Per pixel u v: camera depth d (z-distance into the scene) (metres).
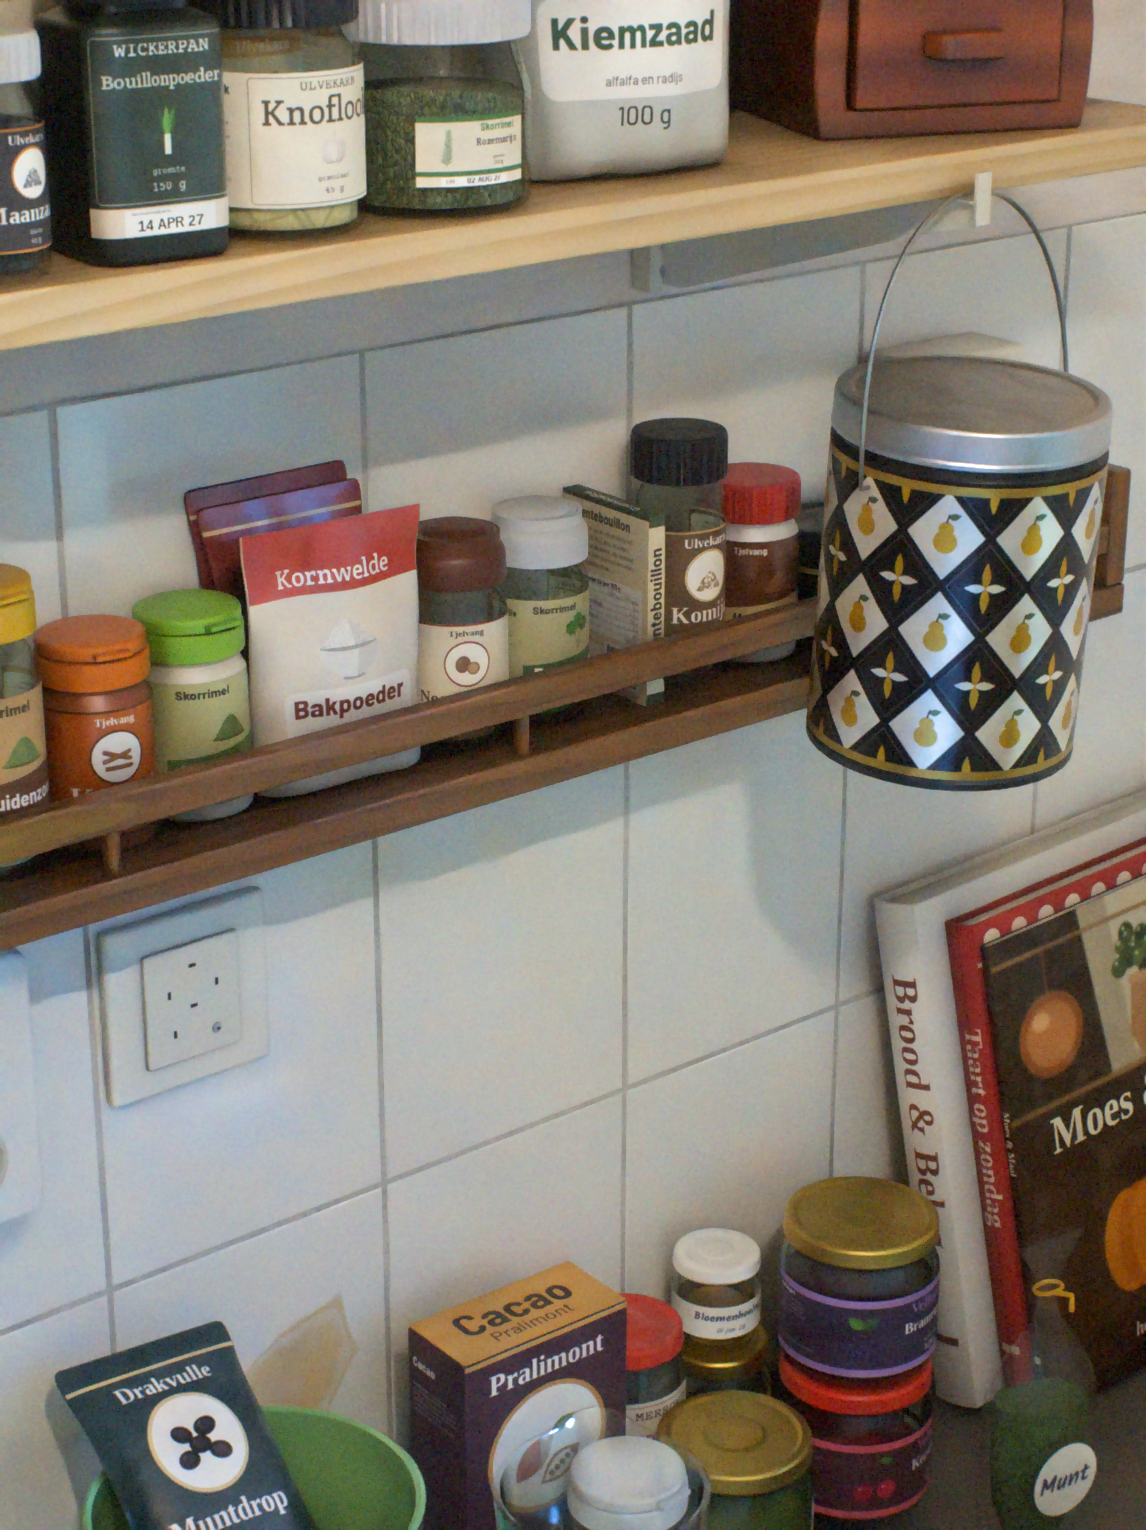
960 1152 1.534
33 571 1.149
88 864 1.125
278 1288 1.341
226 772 1.132
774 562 1.330
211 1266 1.310
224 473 1.195
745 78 1.235
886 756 1.188
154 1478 1.204
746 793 1.453
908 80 1.169
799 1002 1.524
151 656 1.140
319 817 1.170
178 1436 1.219
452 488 1.275
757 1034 1.510
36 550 1.147
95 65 0.904
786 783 1.470
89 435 1.148
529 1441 1.352
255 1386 1.347
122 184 0.918
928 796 1.546
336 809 1.178
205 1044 1.259
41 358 1.126
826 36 1.157
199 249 0.940
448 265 1.000
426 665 1.227
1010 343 1.427
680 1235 1.514
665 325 1.330
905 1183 1.627
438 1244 1.400
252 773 1.141
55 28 0.915
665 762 1.409
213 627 1.133
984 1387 1.563
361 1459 1.252
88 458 1.151
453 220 1.008
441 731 1.198
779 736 1.457
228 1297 1.322
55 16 0.920
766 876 1.480
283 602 1.168
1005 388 1.185
